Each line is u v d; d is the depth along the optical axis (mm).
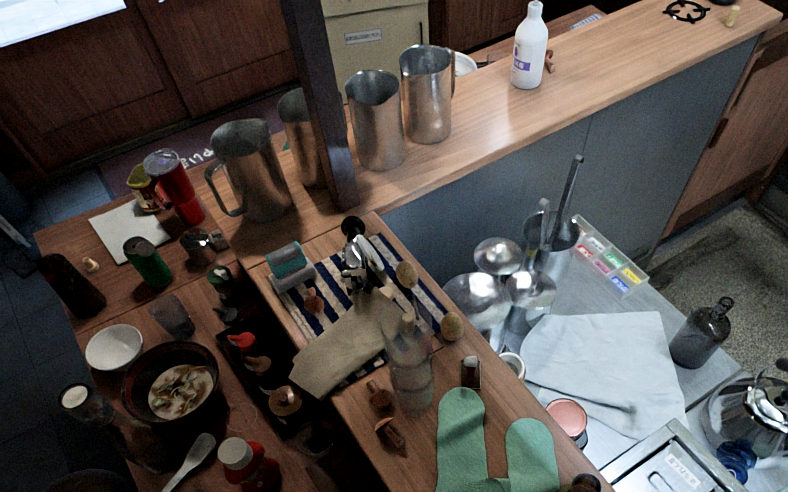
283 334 1213
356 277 939
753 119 1883
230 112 2919
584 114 1242
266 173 974
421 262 1360
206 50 2693
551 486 779
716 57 1431
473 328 934
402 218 1193
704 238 2437
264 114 2906
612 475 890
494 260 1190
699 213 2249
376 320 930
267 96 2992
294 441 1085
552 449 820
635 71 1294
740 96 1680
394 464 814
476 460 812
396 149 1101
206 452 1068
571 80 1280
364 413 857
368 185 1113
